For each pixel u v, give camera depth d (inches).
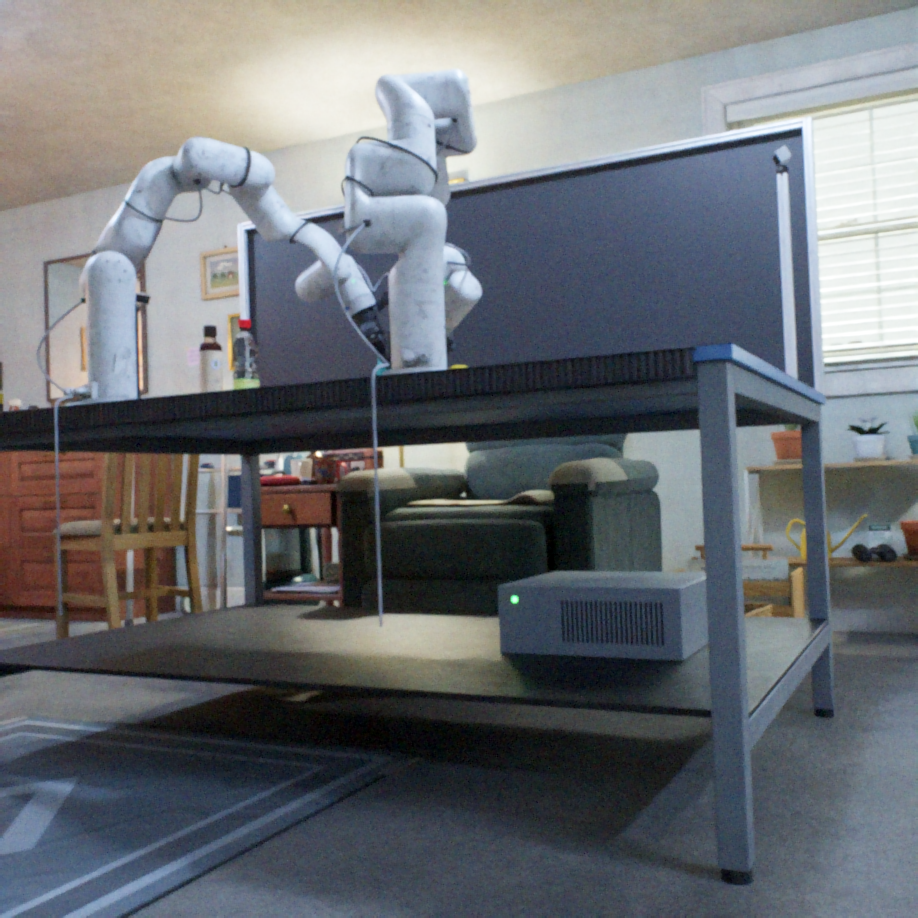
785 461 138.97
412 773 79.29
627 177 103.98
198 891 57.12
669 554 155.16
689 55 153.95
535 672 71.26
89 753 88.25
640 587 75.25
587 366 57.96
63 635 155.69
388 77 70.32
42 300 216.91
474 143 76.60
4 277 222.30
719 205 99.70
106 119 171.49
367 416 66.40
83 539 149.94
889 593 141.15
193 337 198.01
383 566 119.50
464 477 146.43
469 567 114.09
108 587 144.11
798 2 137.95
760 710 60.08
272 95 163.69
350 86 161.17
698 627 78.31
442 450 173.02
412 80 71.60
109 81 155.95
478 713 99.44
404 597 117.21
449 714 99.46
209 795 74.61
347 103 168.19
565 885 56.13
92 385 78.07
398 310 66.26
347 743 88.90
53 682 124.79
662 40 148.36
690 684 65.19
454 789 74.70
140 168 197.57
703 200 100.42
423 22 139.94
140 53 146.53
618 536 119.99
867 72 142.89
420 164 67.49
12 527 193.77
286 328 123.17
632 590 75.40
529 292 108.75
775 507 148.20
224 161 80.79
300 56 149.44
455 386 61.71
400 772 79.48
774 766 77.70
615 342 104.34
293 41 144.39
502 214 110.31
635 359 56.62
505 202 110.16
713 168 100.02
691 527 153.70
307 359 121.71
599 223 105.28
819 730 88.14
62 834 67.04
